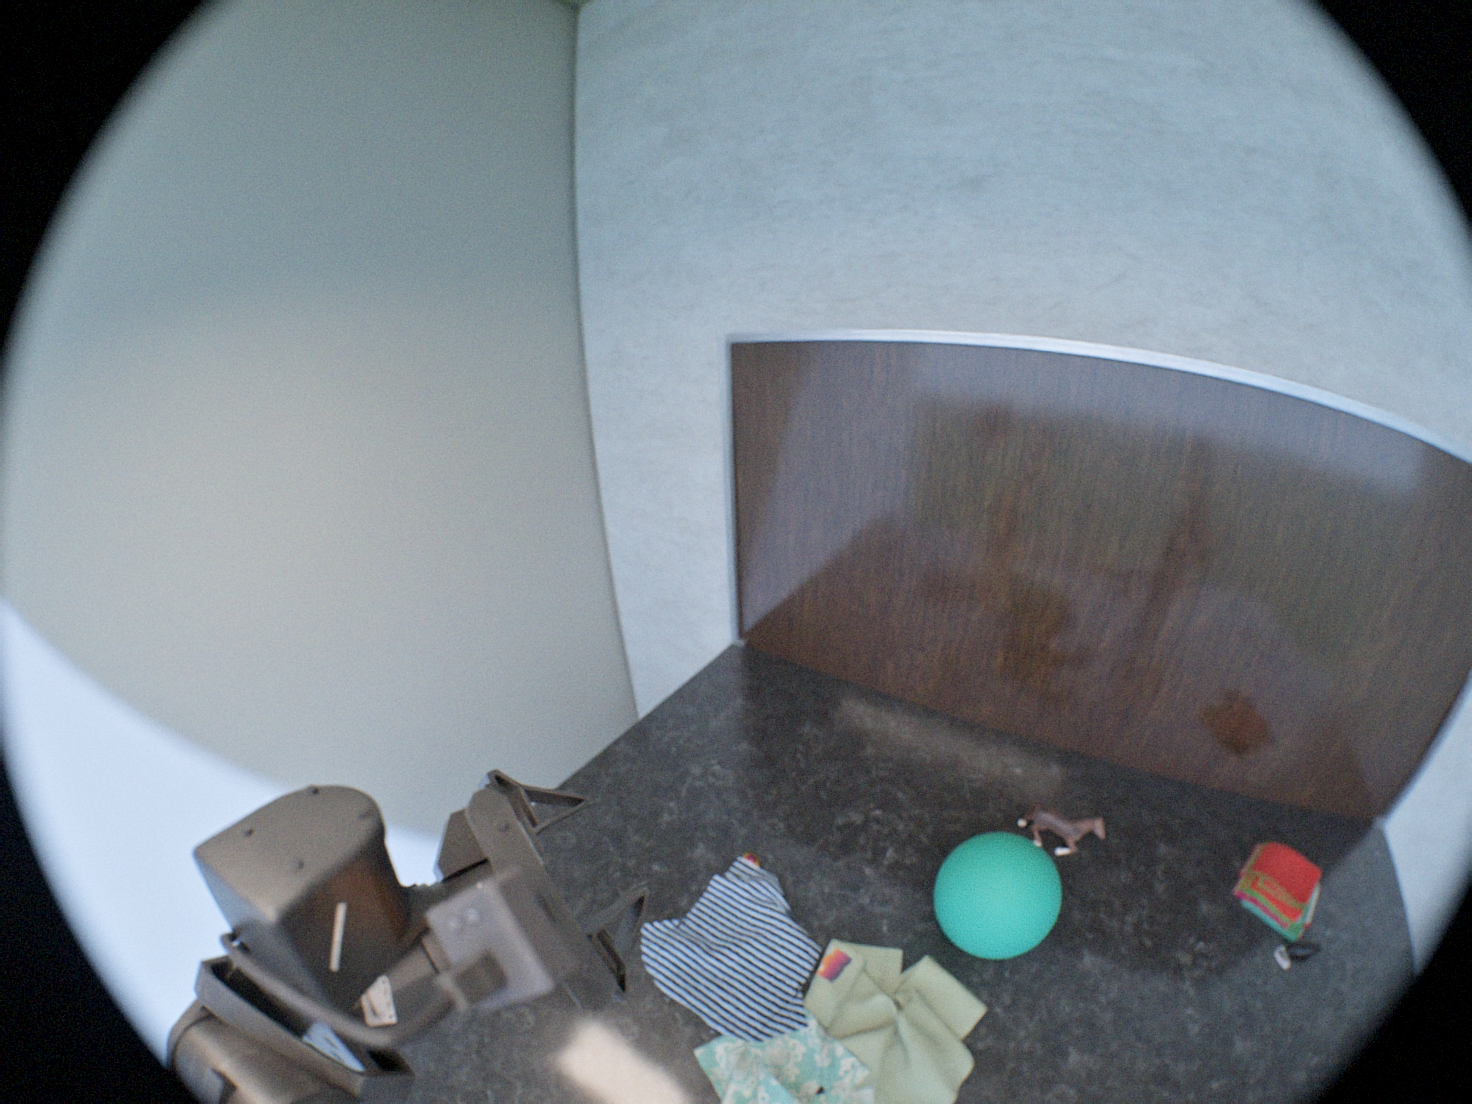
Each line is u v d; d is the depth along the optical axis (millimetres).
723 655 1221
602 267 1155
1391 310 293
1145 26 344
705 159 881
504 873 109
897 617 979
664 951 532
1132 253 552
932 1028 411
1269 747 585
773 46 690
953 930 480
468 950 97
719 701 1055
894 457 860
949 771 837
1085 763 807
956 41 531
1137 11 335
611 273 1146
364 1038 52
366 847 112
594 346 1277
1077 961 461
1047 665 823
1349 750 468
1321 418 416
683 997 478
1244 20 219
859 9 575
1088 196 552
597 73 913
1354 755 460
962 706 962
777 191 833
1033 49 474
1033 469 726
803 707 1032
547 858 179
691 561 1364
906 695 1035
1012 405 709
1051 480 714
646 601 1560
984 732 925
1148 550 654
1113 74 427
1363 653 436
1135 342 604
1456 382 226
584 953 156
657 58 818
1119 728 770
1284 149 314
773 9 646
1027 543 774
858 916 588
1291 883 403
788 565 1091
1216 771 663
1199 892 492
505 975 94
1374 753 427
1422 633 342
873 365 816
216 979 59
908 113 641
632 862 676
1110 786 742
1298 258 383
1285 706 554
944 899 507
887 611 987
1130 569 681
